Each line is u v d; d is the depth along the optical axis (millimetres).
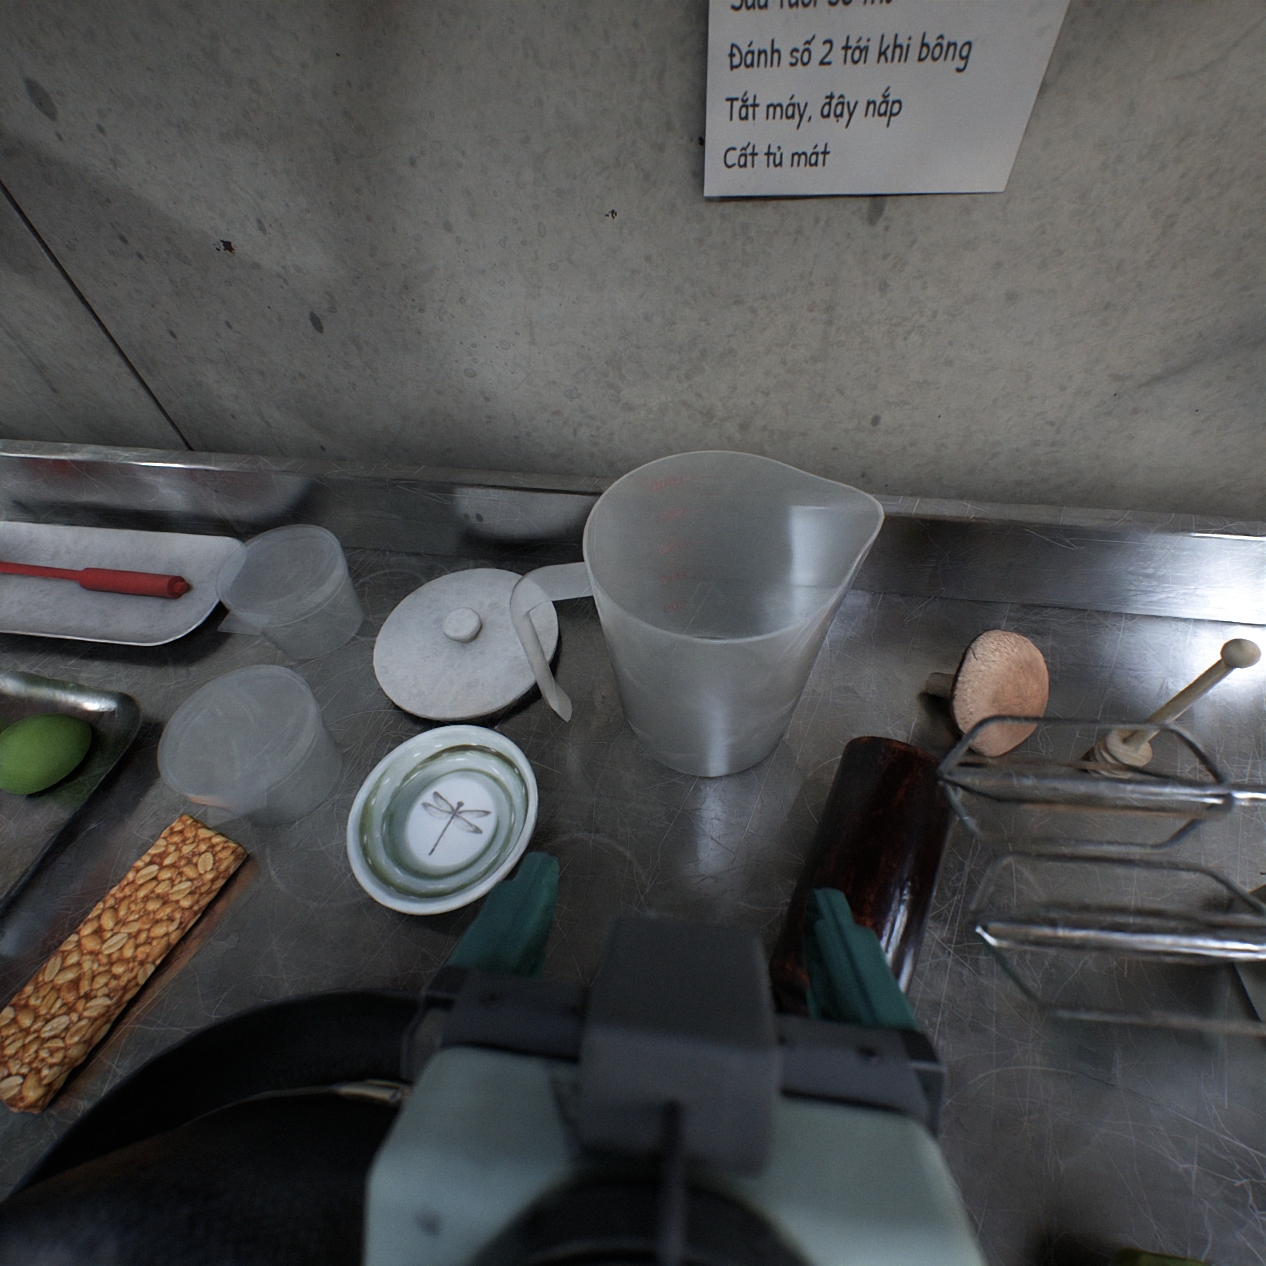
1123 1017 152
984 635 330
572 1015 132
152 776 365
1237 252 278
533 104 278
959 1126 250
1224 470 357
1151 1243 227
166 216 342
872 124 262
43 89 304
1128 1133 246
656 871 317
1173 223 274
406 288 352
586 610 425
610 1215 87
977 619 404
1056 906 151
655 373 368
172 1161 173
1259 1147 242
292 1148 190
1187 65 236
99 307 394
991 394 345
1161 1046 263
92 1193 161
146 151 318
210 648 422
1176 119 248
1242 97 240
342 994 276
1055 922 164
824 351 342
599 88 269
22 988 299
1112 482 375
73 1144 247
